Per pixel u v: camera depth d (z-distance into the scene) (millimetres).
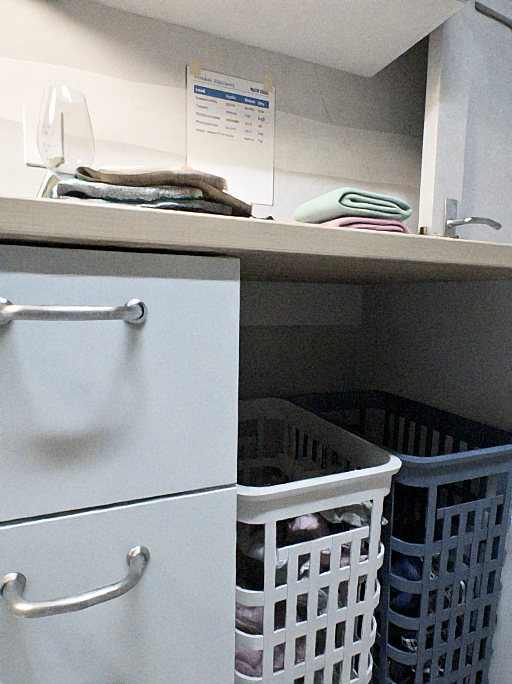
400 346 973
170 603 387
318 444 776
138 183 356
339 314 1081
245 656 571
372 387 1073
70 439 338
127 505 364
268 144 995
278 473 1100
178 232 345
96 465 349
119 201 360
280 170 1015
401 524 790
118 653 372
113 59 848
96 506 361
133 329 349
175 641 393
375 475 544
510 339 720
